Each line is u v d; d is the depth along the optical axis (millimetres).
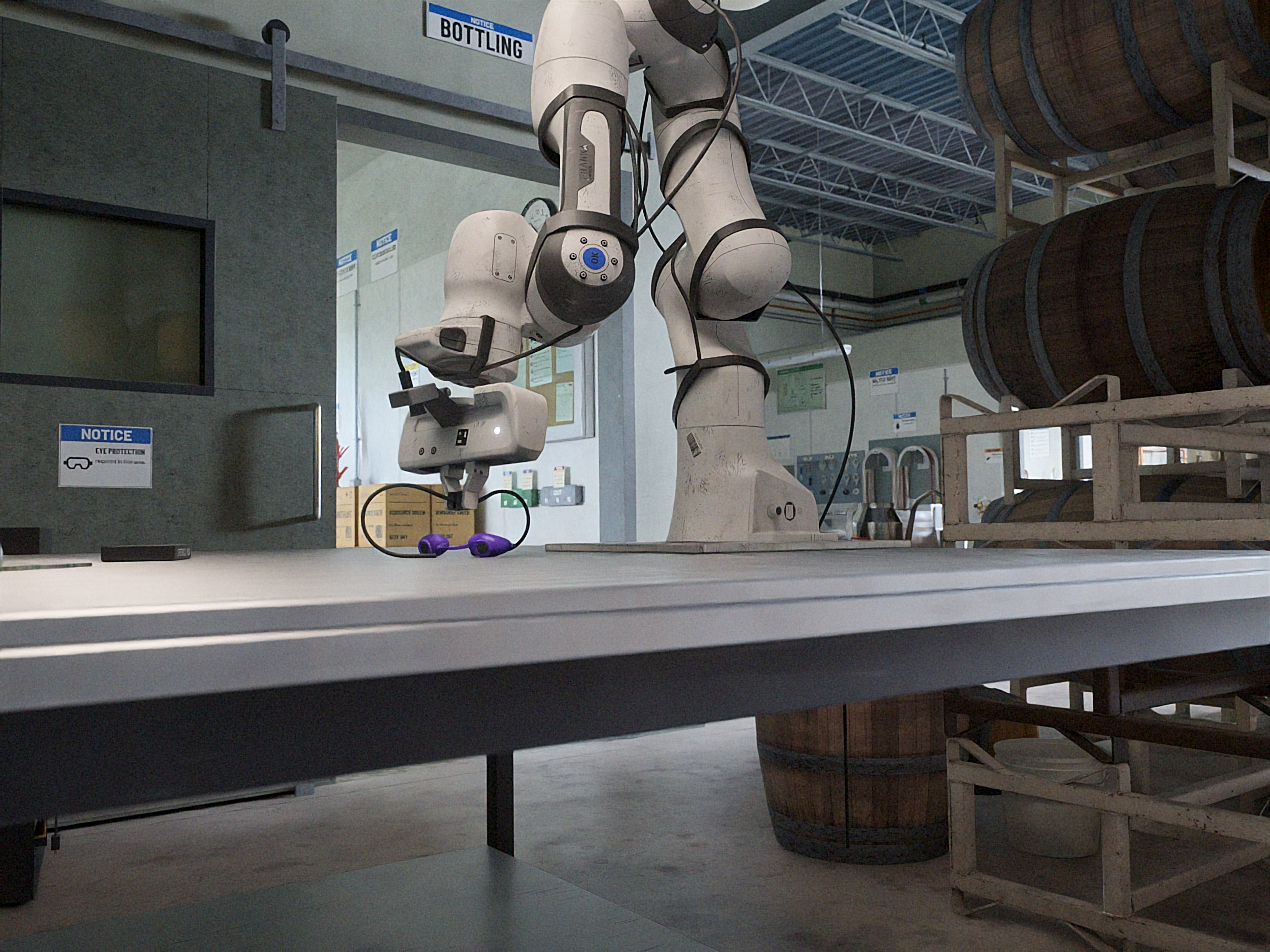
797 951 2189
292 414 3598
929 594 631
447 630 455
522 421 1094
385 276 6926
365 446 7122
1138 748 2831
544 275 1110
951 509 2415
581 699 503
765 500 1353
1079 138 3701
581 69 1219
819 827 2771
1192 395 2015
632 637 509
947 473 2425
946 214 14502
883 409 11760
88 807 384
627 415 4507
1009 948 2193
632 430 4519
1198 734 1994
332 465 3671
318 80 3792
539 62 1246
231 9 3624
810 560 873
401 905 1790
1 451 3095
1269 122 3470
